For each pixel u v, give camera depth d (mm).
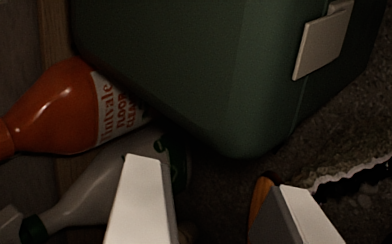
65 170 566
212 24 242
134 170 81
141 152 533
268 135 268
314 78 285
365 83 377
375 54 360
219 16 236
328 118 419
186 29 258
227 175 557
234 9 227
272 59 233
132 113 465
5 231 441
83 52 357
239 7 224
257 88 242
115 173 514
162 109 309
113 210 69
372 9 310
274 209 89
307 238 79
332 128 419
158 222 70
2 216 447
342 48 299
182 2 252
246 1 220
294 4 217
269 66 236
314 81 287
